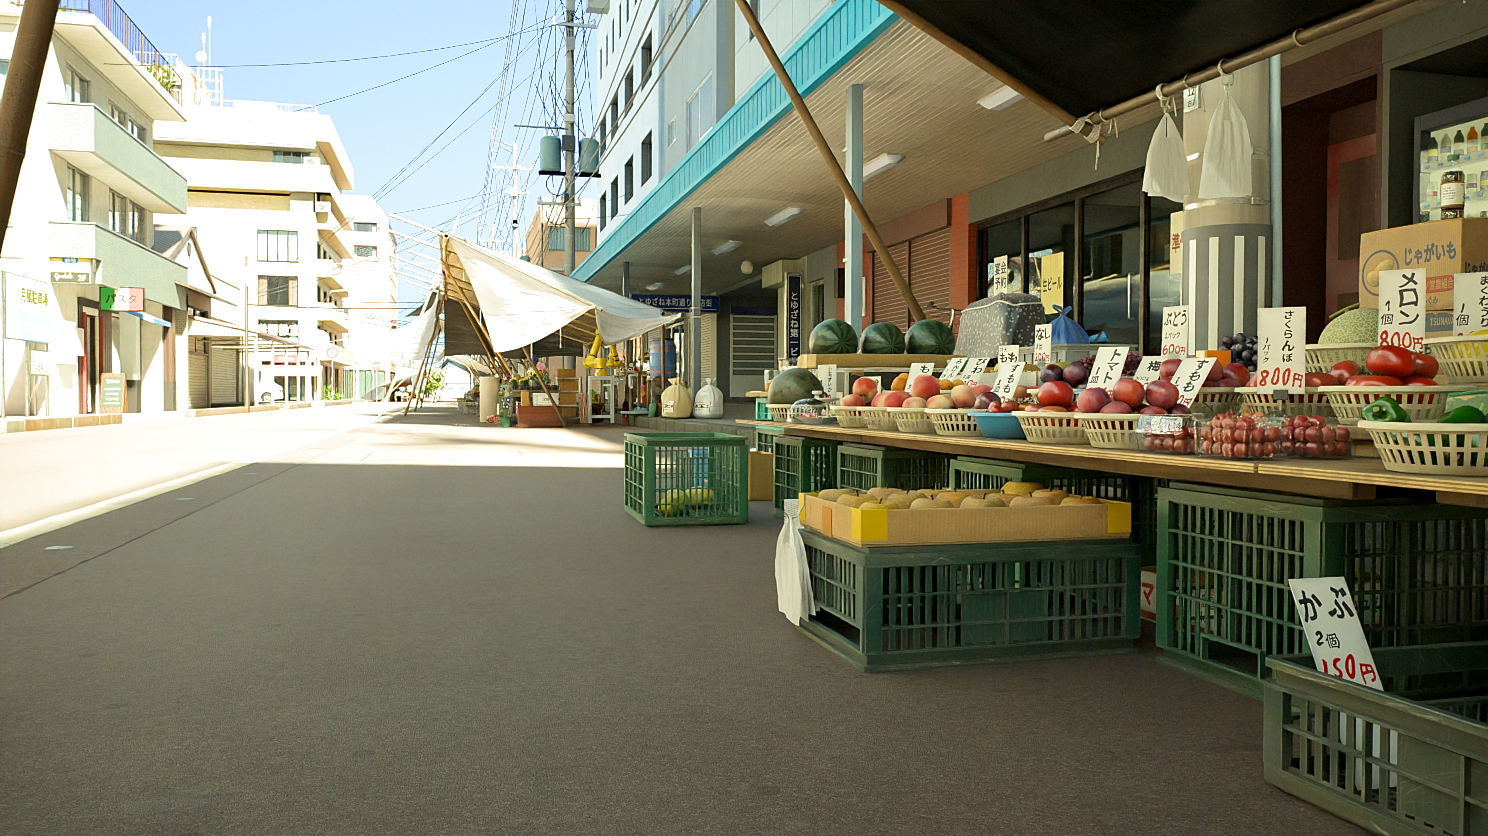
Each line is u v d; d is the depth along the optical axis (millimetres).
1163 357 2351
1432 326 3573
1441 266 3535
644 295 24331
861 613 1791
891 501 1976
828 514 1948
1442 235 3531
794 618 2032
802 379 3685
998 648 1858
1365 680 1272
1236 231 4398
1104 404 1864
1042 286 11454
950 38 4809
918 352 4052
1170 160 4464
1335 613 1302
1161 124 4444
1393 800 1191
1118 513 1918
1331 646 1281
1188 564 1782
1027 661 1862
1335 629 1292
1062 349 4880
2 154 1605
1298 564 1565
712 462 4308
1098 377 2184
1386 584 1553
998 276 12377
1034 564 1873
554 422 15508
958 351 8521
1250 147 4124
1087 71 4586
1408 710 1075
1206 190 4106
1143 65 4320
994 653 1856
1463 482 1149
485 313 14982
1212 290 4439
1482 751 1009
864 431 2821
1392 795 1204
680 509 3920
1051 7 4182
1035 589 1865
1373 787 1215
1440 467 1229
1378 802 1186
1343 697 1165
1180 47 4052
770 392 3723
